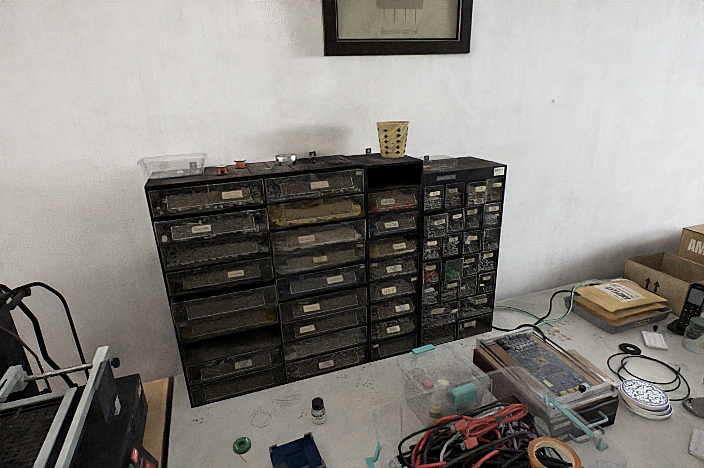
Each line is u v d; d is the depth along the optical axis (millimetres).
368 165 1036
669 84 1523
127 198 1040
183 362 1035
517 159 1402
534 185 1462
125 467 791
